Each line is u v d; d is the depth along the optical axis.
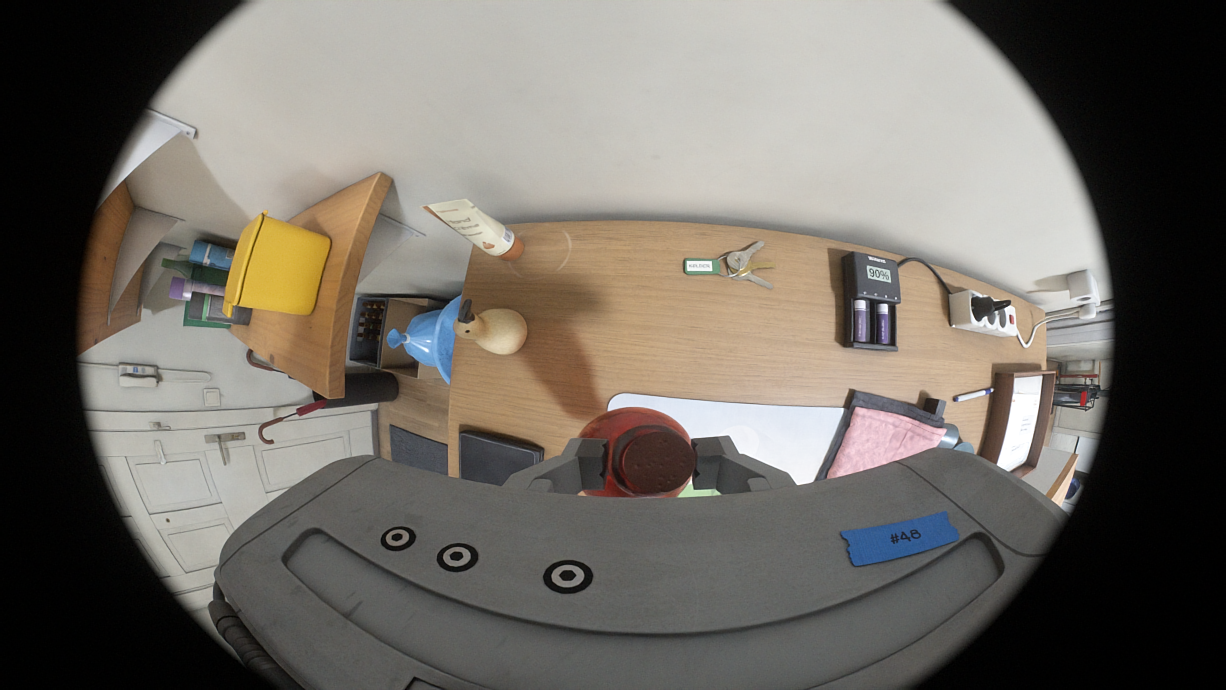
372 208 0.223
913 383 0.212
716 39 0.075
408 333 0.853
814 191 0.197
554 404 0.312
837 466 0.215
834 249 0.254
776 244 0.273
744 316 0.276
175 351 0.295
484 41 0.084
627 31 0.080
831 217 0.231
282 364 0.237
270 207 0.233
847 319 0.238
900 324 0.225
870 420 0.213
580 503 0.056
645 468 0.079
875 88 0.061
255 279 0.140
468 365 0.343
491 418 0.329
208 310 0.205
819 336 0.253
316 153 0.156
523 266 0.338
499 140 0.191
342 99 0.100
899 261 0.228
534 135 0.186
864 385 0.233
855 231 0.240
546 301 0.326
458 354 0.348
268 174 0.156
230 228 0.253
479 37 0.080
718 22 0.062
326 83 0.077
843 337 0.246
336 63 0.063
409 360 1.368
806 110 0.108
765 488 0.061
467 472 0.312
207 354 0.462
